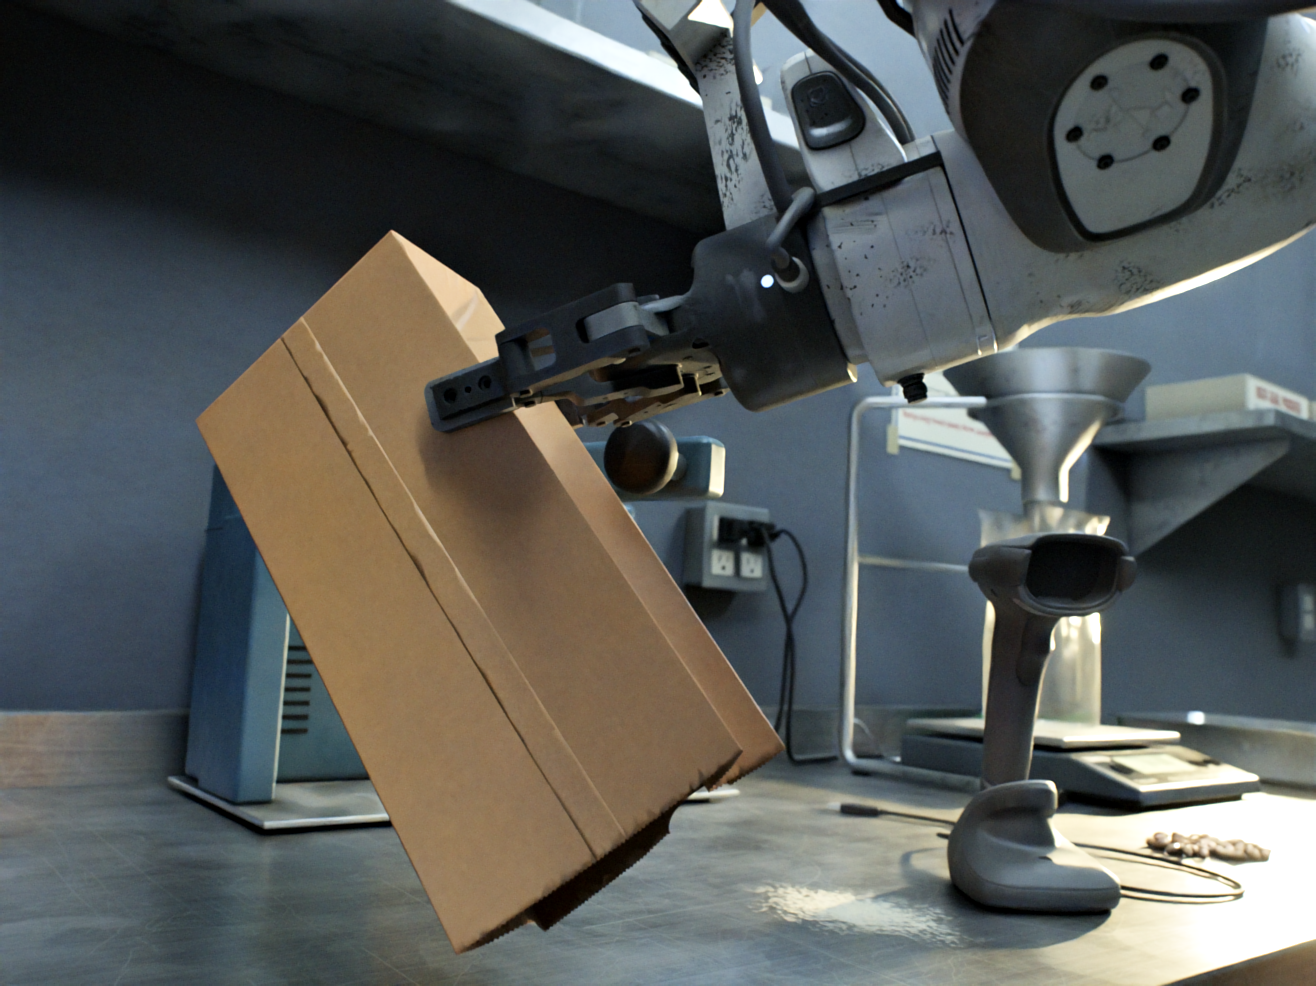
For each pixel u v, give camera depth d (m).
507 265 1.224
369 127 1.133
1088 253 0.392
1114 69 0.315
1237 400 1.802
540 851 0.420
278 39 0.974
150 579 0.977
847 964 0.506
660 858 0.724
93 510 0.953
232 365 1.033
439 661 0.448
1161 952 0.553
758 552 1.367
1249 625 2.256
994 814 0.668
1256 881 0.742
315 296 1.087
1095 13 0.299
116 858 0.649
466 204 1.197
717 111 0.458
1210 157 0.340
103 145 0.976
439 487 0.465
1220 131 0.331
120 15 0.947
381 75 1.030
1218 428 1.765
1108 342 1.990
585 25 1.312
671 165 1.198
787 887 0.657
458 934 0.410
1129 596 1.979
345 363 0.490
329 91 1.066
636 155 1.177
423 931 0.527
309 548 0.477
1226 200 0.378
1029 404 1.241
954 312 0.409
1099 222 0.360
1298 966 0.581
